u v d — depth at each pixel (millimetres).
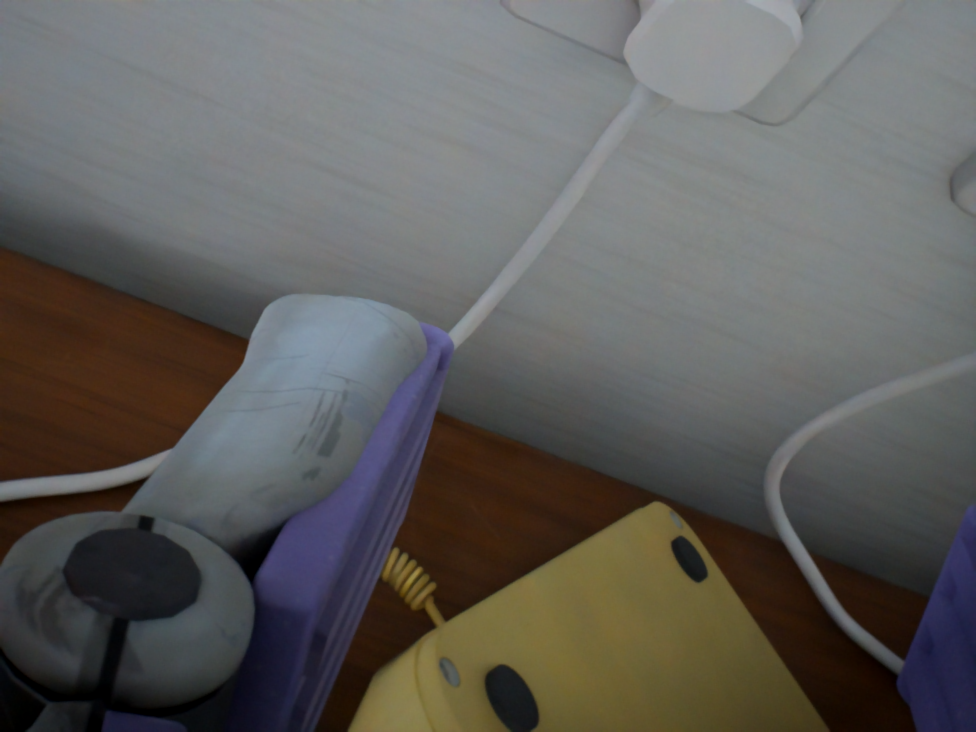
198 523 74
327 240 460
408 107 405
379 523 83
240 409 87
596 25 355
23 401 424
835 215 406
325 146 425
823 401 476
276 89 410
